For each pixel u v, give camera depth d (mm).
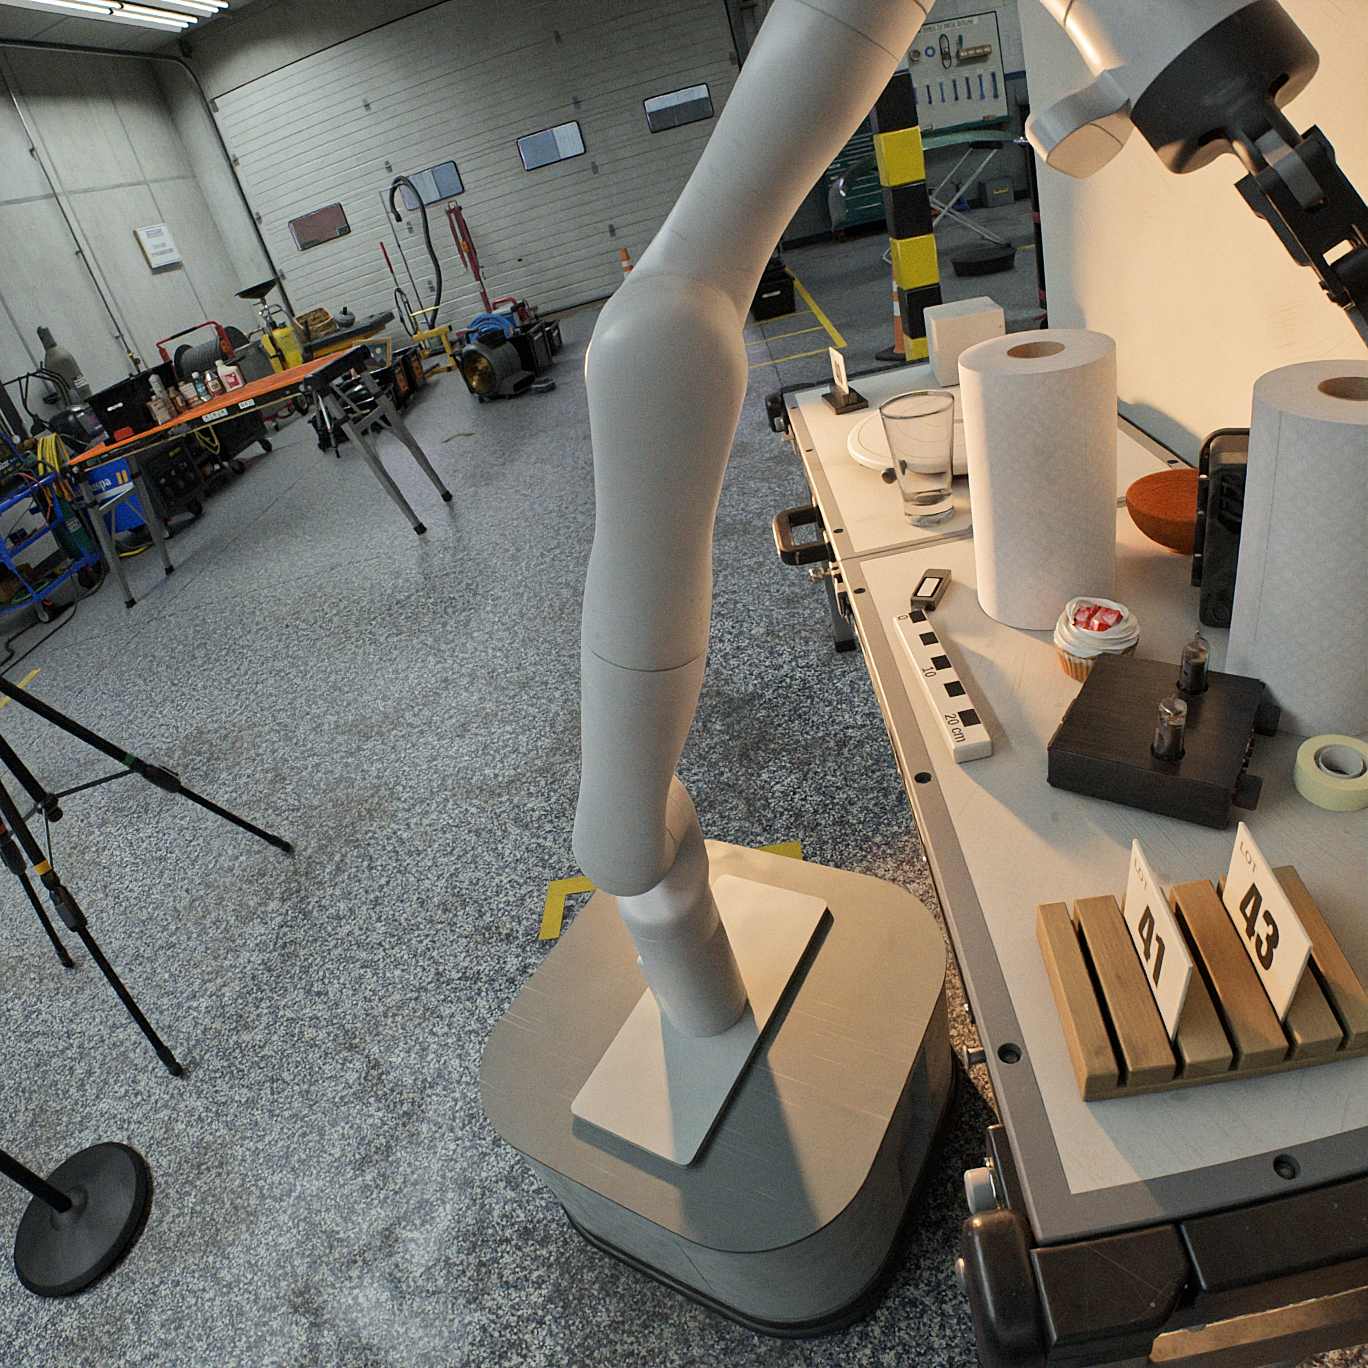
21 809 2383
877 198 7081
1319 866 449
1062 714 621
